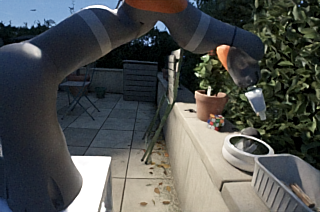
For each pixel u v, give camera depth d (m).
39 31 3.582
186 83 2.489
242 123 1.150
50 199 0.394
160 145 1.627
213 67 0.759
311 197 0.330
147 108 2.815
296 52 0.666
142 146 1.596
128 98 3.172
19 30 3.519
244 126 1.139
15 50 0.294
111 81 3.708
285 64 0.738
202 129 0.739
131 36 0.512
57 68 0.418
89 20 0.374
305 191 0.348
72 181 0.461
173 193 1.042
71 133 1.711
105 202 0.718
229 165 0.484
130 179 1.140
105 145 1.549
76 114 2.261
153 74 3.058
